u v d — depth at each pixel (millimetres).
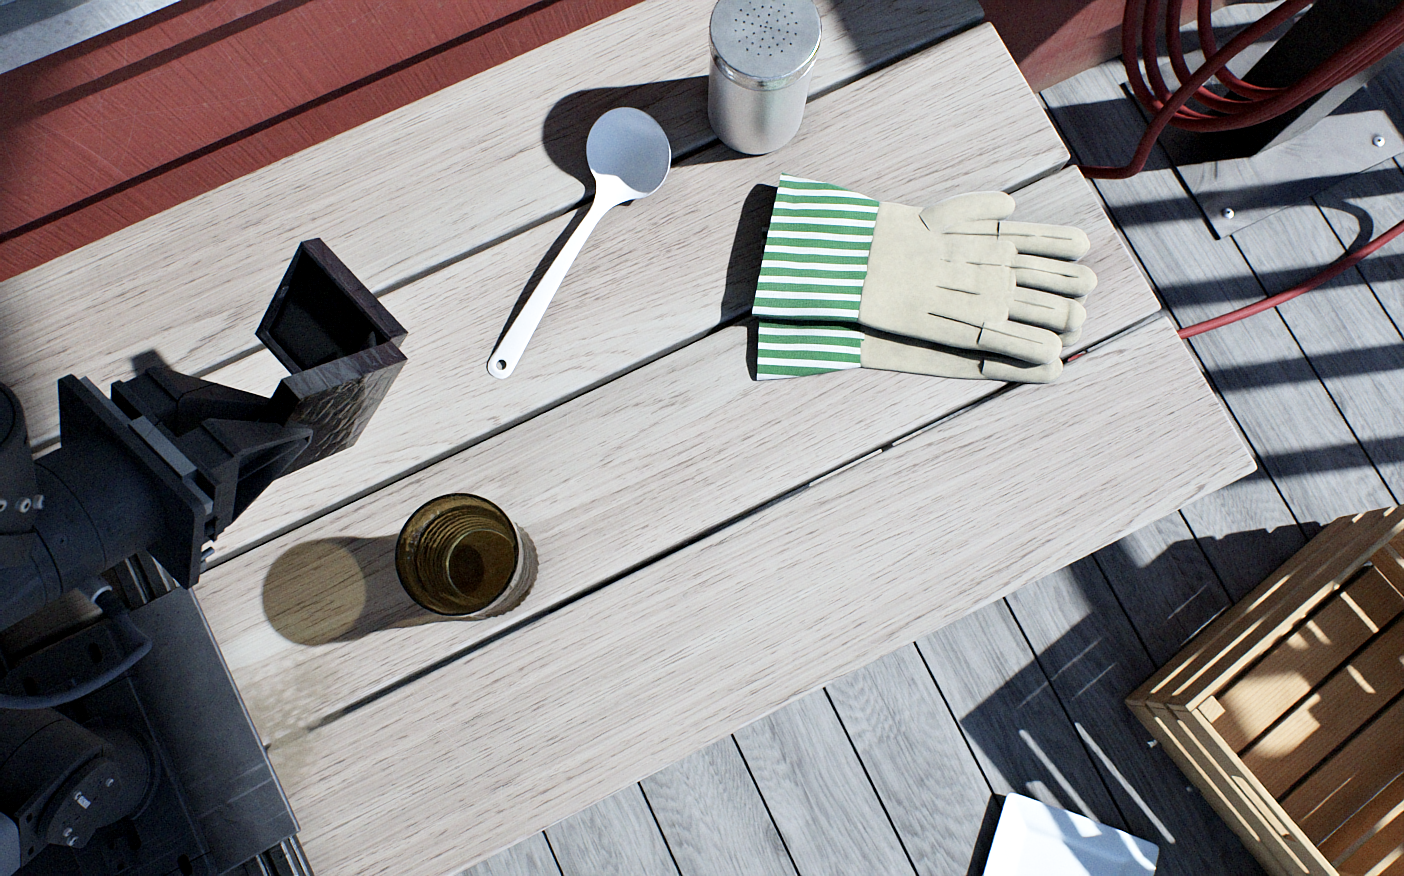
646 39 915
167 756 765
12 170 817
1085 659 1542
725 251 879
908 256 851
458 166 893
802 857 1490
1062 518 838
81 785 639
